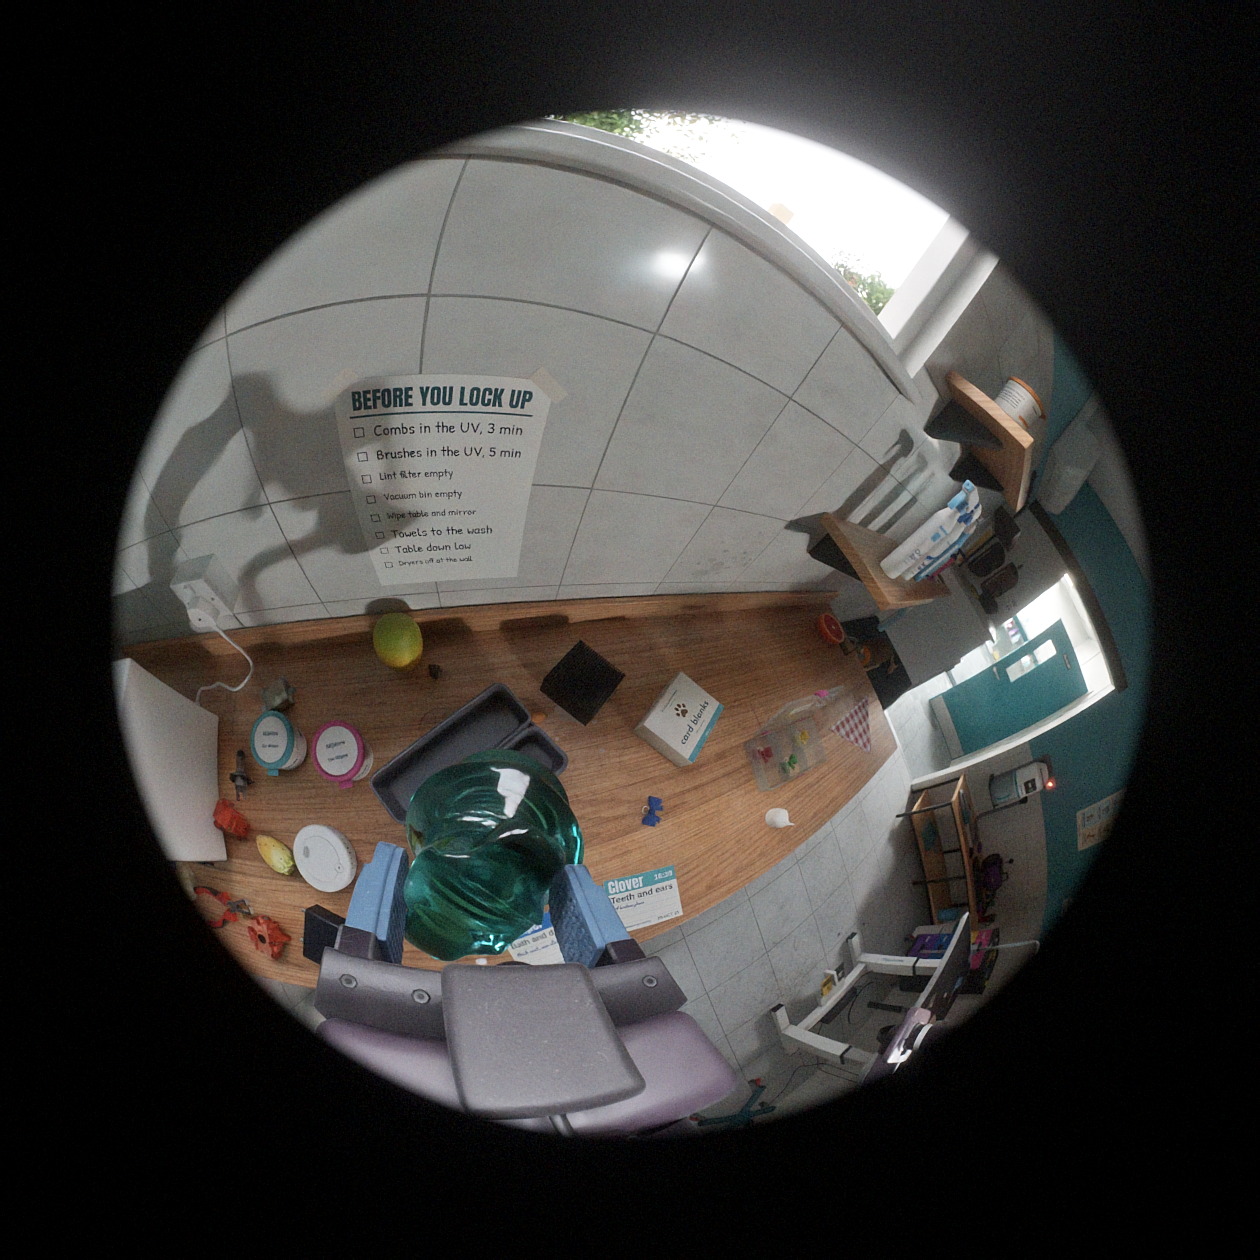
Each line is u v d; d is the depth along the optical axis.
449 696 0.455
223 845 0.127
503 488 0.324
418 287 0.113
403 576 0.376
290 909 0.154
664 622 0.702
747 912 1.120
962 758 2.361
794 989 0.856
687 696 0.562
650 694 0.595
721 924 1.057
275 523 0.209
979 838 1.248
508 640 0.547
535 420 0.265
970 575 1.578
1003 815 1.119
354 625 0.391
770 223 0.123
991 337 0.154
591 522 0.423
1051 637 1.437
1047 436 0.376
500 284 0.139
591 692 0.493
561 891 0.100
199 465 0.091
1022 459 0.210
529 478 0.325
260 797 0.222
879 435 0.382
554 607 0.548
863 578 0.500
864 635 1.347
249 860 0.154
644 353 0.232
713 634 0.739
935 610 1.286
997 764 1.294
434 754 0.370
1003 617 1.346
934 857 1.469
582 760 0.484
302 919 0.157
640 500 0.413
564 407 0.264
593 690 0.496
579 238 0.119
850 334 0.219
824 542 0.641
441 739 0.382
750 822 0.517
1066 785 0.649
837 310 0.180
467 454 0.270
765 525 0.545
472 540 0.374
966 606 1.112
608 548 0.483
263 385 0.096
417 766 0.351
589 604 0.579
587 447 0.316
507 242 0.107
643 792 0.489
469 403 0.224
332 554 0.290
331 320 0.095
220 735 0.217
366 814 0.307
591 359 0.226
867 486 0.507
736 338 0.229
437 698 0.445
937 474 0.514
